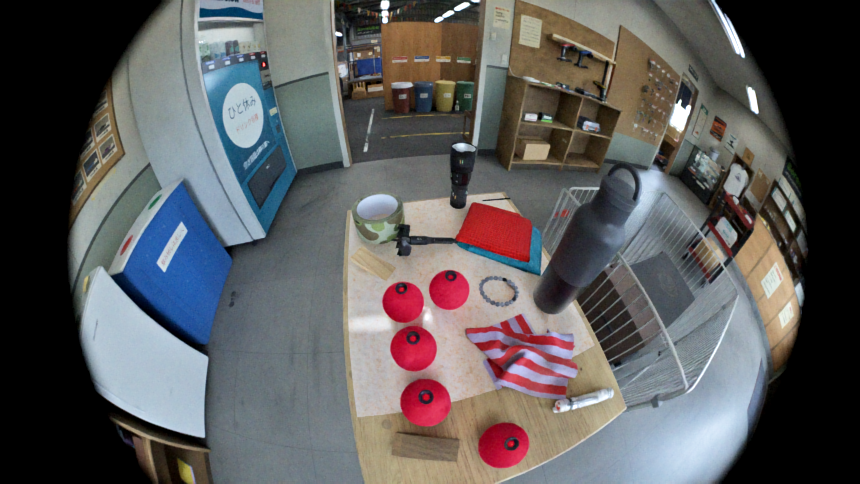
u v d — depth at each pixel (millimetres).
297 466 494
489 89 1662
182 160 640
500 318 334
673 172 2824
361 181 1790
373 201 460
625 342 538
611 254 207
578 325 320
